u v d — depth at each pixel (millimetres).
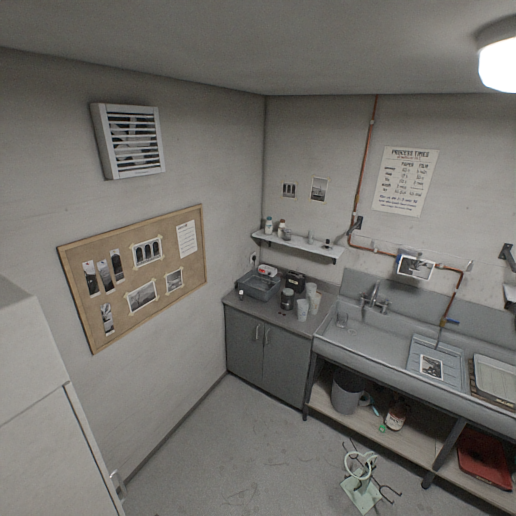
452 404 1539
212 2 459
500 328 1791
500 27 492
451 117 1540
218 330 2341
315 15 497
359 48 699
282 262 2524
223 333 2427
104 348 1405
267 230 2307
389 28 548
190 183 1629
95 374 1419
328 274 2321
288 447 2102
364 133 1791
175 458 2007
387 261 2024
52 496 697
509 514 1782
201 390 2364
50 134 992
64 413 665
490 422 1465
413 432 2011
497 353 1778
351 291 2252
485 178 1562
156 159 1320
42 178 1006
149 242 1474
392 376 1674
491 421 1460
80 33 664
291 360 2115
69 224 1125
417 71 955
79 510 784
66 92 1000
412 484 1913
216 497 1808
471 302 1831
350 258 2165
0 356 521
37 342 571
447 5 436
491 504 1826
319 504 1794
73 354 1288
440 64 838
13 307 519
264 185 2321
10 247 980
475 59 763
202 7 482
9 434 572
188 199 1649
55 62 951
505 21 483
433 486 1907
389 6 448
